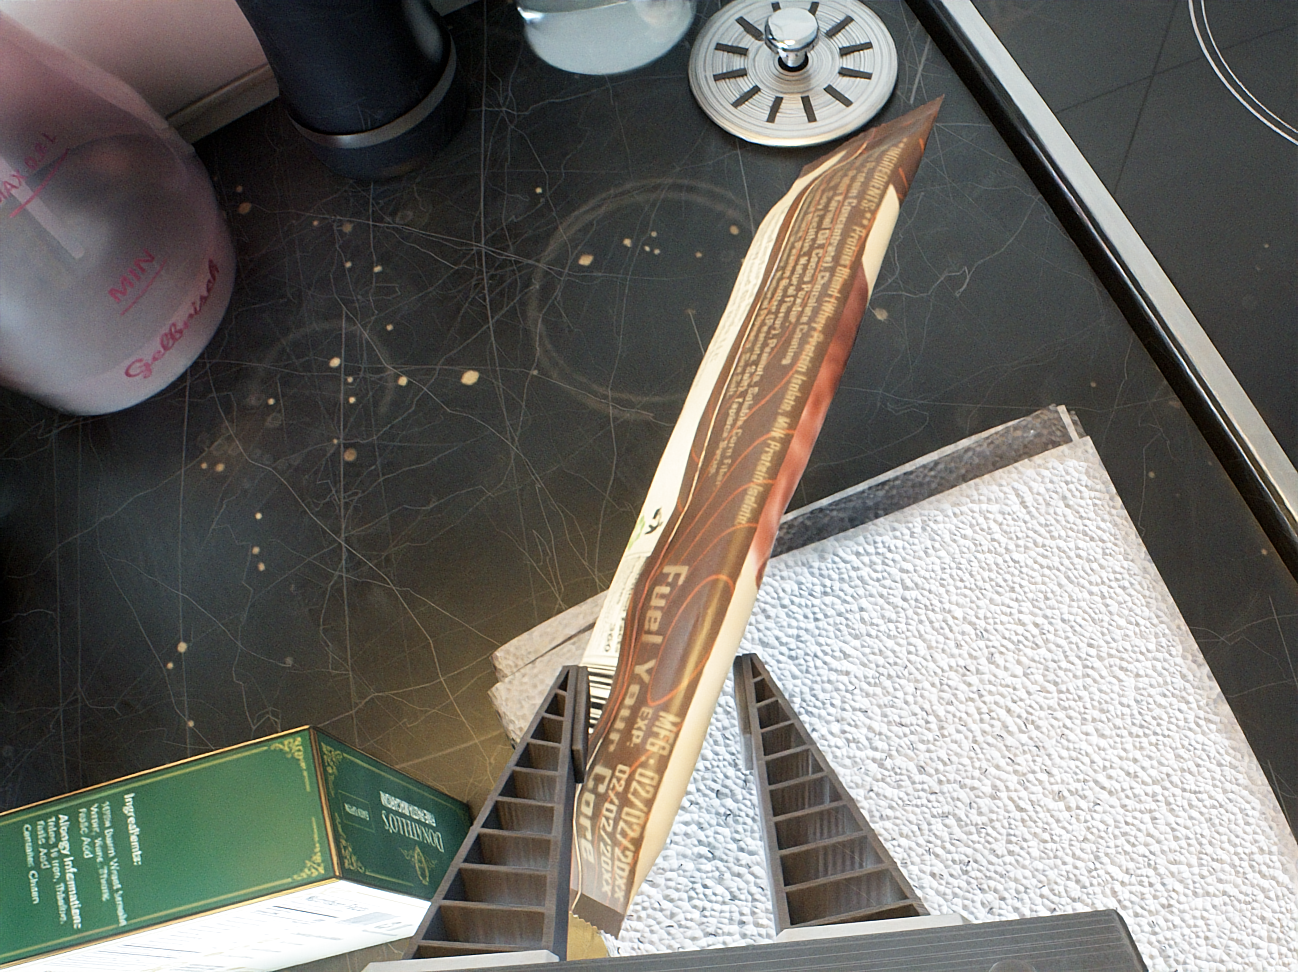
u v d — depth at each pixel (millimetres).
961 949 172
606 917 249
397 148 435
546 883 204
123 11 378
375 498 428
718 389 277
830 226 268
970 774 411
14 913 268
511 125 461
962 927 176
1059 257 473
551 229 454
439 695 418
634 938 394
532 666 403
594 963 165
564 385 443
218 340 433
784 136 464
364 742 412
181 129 443
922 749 411
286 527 423
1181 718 419
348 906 315
